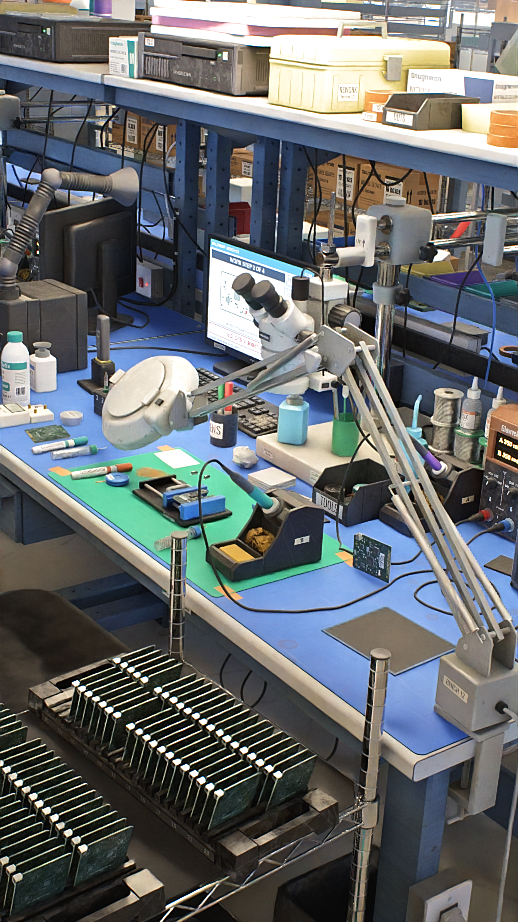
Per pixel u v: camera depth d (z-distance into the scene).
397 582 2.065
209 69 2.695
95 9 4.351
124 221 3.423
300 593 2.012
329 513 2.294
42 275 3.206
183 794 1.580
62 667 2.276
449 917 1.705
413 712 1.701
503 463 2.218
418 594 2.028
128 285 3.573
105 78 3.015
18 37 3.409
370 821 1.655
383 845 1.784
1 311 2.897
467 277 3.012
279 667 1.818
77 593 3.562
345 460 2.451
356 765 3.060
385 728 1.661
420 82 2.443
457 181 7.196
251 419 2.731
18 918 1.375
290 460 2.469
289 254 3.246
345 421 2.441
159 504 2.286
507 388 2.750
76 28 3.271
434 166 2.178
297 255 3.263
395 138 2.217
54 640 2.364
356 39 2.455
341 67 2.383
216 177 3.449
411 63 2.480
